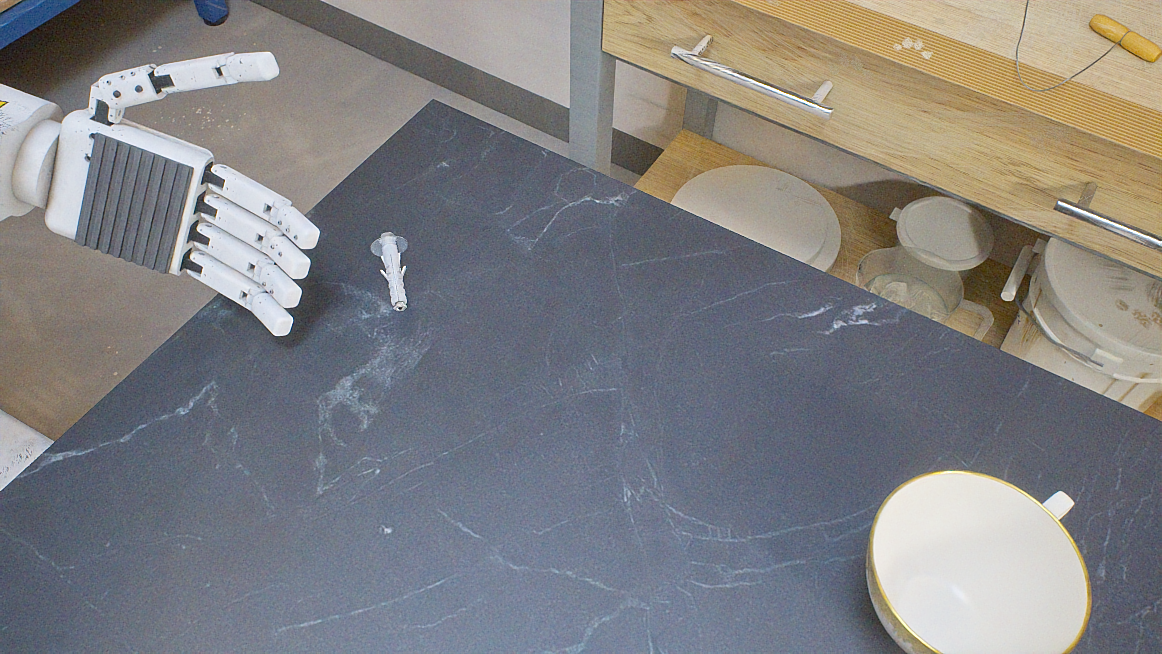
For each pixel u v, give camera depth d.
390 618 0.491
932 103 0.856
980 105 0.831
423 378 0.581
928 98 0.855
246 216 0.574
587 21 1.018
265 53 0.508
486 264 0.637
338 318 0.608
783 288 0.628
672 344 0.599
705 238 0.654
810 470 0.547
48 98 1.843
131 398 0.570
